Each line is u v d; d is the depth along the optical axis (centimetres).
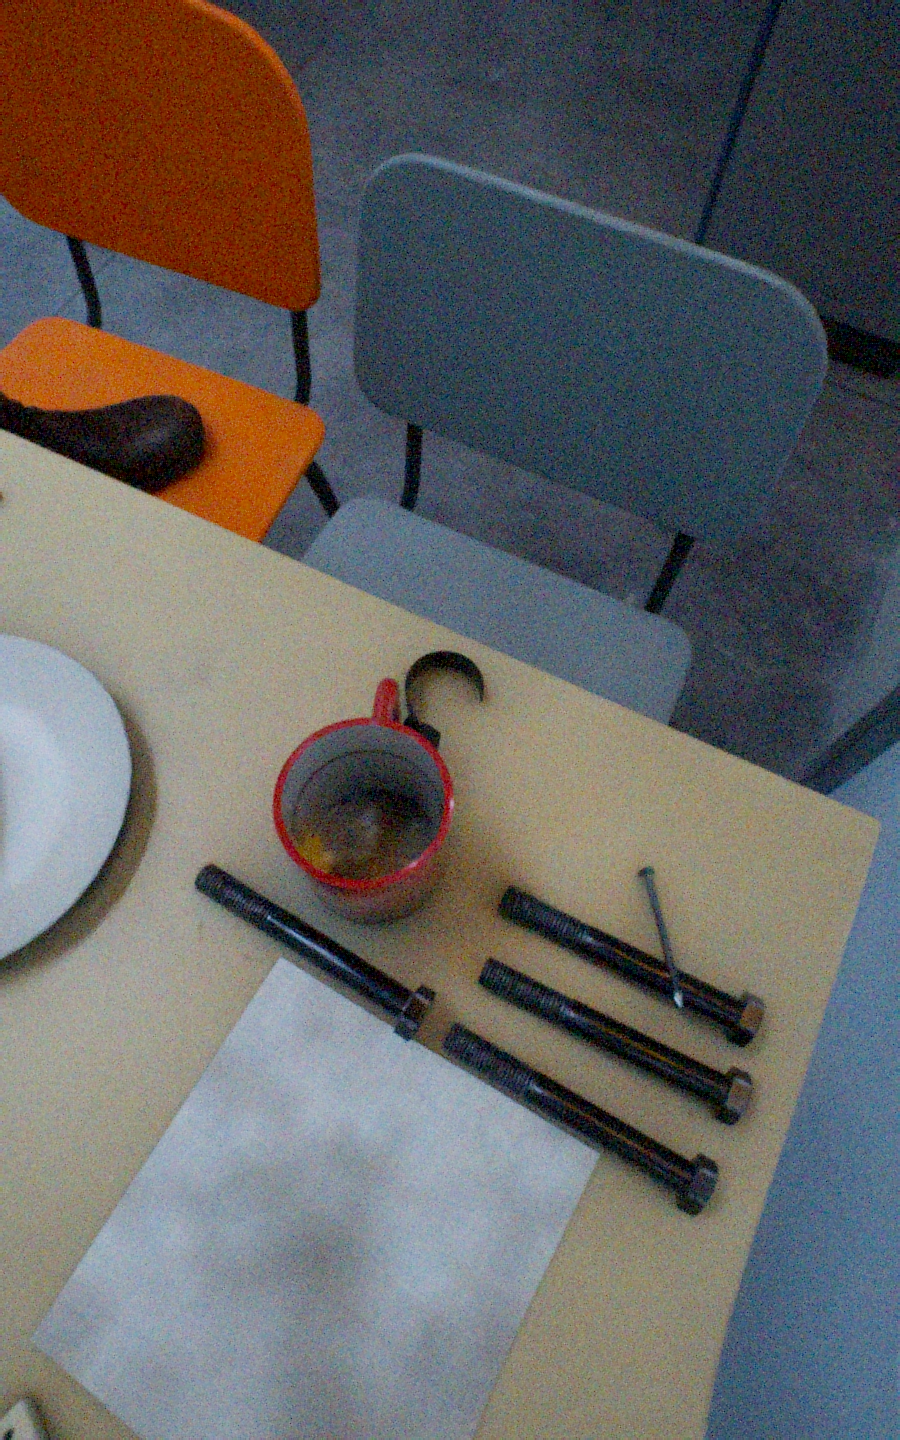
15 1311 37.8
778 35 127.7
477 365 72.8
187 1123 40.9
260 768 48.7
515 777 48.8
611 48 207.1
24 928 43.1
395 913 43.0
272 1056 42.3
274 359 161.8
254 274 85.3
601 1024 41.7
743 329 60.2
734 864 47.0
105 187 84.5
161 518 55.8
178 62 71.7
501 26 209.9
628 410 69.5
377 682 51.2
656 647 85.9
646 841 47.4
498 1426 36.5
